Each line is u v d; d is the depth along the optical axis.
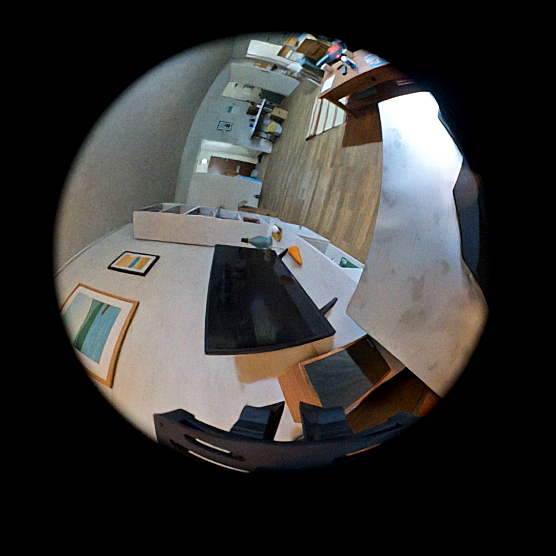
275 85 2.040
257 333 0.361
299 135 1.814
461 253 0.057
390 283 0.160
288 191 2.062
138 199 1.424
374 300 0.181
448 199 0.069
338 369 0.226
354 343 0.300
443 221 0.082
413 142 0.094
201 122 2.351
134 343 0.293
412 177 0.118
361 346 0.291
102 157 0.363
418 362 0.077
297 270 0.810
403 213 0.143
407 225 0.138
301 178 1.711
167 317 0.504
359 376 0.205
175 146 2.040
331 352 0.274
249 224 1.399
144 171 1.332
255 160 5.034
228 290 0.505
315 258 0.667
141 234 1.022
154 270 0.758
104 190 0.607
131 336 0.309
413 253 0.129
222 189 3.382
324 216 1.266
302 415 0.068
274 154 2.996
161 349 0.349
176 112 1.288
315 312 0.504
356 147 0.839
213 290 0.479
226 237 1.378
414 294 0.120
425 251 0.111
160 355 0.324
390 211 0.165
